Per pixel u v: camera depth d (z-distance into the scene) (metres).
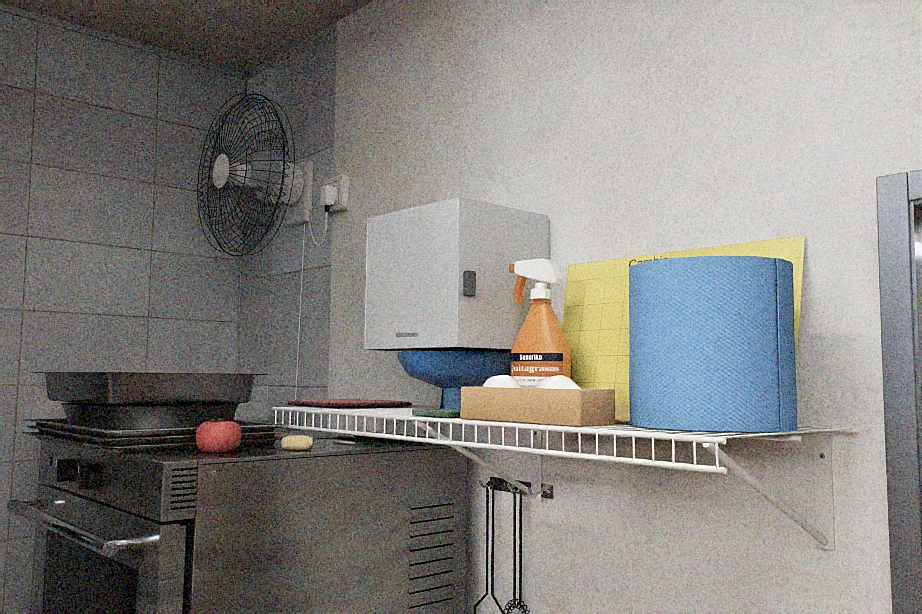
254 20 2.070
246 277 2.342
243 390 1.519
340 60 2.045
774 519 1.132
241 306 2.353
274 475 1.267
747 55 1.210
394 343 1.428
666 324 0.954
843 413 1.072
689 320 0.937
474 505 1.578
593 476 1.369
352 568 1.352
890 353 1.027
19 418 1.970
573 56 1.465
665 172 1.302
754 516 1.154
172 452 1.299
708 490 1.209
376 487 1.393
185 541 1.172
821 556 1.082
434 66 1.762
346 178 1.974
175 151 2.264
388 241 1.461
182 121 2.282
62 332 2.044
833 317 1.090
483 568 1.549
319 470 1.320
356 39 1.997
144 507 1.192
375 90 1.923
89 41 2.129
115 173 2.152
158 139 2.234
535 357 1.294
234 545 1.217
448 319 1.325
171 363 2.221
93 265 2.101
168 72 2.264
